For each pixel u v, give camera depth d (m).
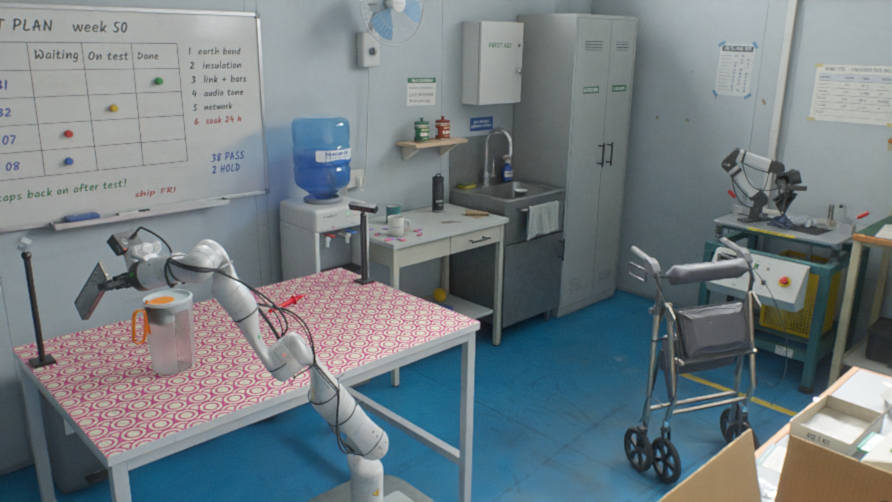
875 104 3.734
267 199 3.428
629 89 4.573
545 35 4.227
